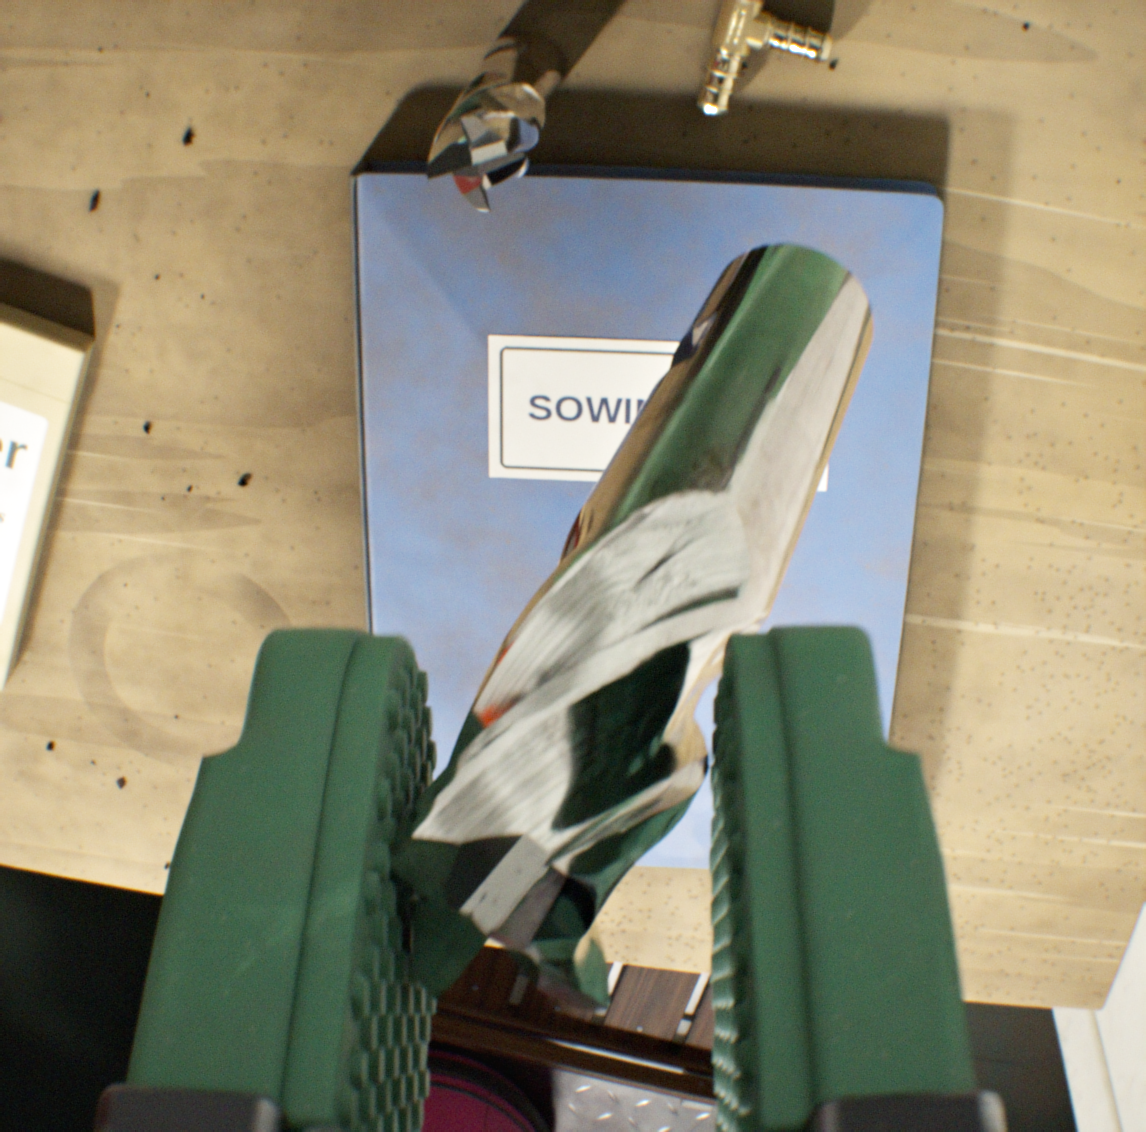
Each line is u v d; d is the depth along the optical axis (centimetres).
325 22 42.5
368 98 43.4
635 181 42.6
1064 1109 179.8
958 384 45.9
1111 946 54.4
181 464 48.6
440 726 50.3
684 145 43.5
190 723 52.6
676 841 51.6
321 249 45.4
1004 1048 175.9
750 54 42.3
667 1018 141.5
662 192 42.7
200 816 11.5
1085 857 52.8
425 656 49.3
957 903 53.9
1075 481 47.0
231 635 51.0
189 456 48.4
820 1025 10.1
